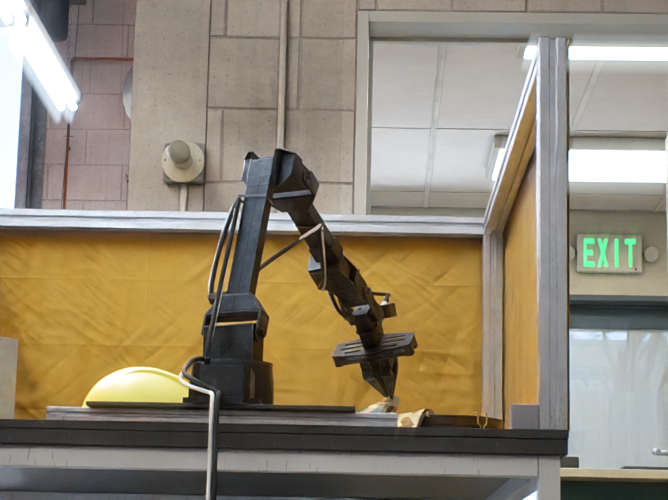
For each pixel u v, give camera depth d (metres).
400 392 3.719
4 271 3.791
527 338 3.128
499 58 6.623
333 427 2.432
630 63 6.647
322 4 4.608
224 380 2.432
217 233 3.794
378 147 7.980
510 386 3.498
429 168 8.336
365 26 4.594
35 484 3.399
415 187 8.744
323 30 4.594
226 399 2.419
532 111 2.788
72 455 2.444
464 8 4.596
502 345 3.722
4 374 3.182
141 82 4.582
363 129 4.539
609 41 4.697
